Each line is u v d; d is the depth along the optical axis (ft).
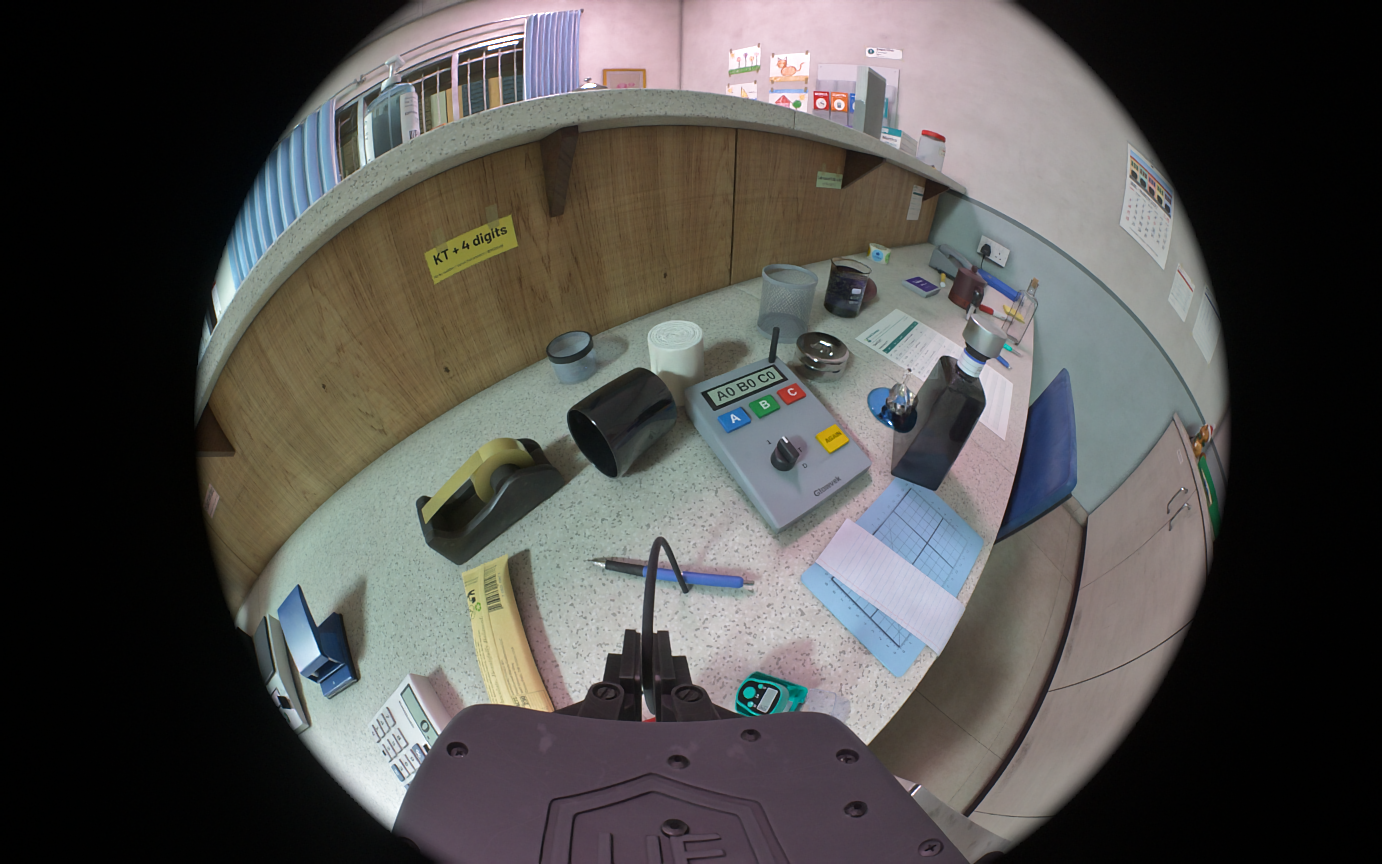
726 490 1.002
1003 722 1.390
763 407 1.079
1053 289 2.445
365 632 0.482
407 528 0.807
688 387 1.123
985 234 2.985
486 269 1.017
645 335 1.580
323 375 0.621
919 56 1.710
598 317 1.549
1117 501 1.974
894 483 1.000
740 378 1.165
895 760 1.540
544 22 1.929
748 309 1.776
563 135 0.659
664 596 0.775
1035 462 1.095
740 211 1.665
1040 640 1.948
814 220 2.094
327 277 0.468
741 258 1.918
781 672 0.636
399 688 0.372
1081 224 1.529
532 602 0.727
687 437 1.143
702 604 0.764
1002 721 1.407
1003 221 2.626
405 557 0.731
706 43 3.812
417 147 0.351
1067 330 2.486
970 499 0.948
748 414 1.075
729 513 0.948
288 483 0.532
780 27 2.656
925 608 0.701
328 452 0.746
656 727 0.168
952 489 0.983
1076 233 1.682
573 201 1.083
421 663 0.505
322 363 0.598
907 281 2.212
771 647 0.683
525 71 2.852
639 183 1.209
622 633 0.699
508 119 0.481
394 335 0.850
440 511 0.772
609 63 3.856
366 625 0.502
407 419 1.070
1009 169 2.049
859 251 2.759
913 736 1.690
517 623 0.638
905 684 0.568
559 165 0.787
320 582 0.503
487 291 1.077
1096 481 2.536
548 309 1.335
